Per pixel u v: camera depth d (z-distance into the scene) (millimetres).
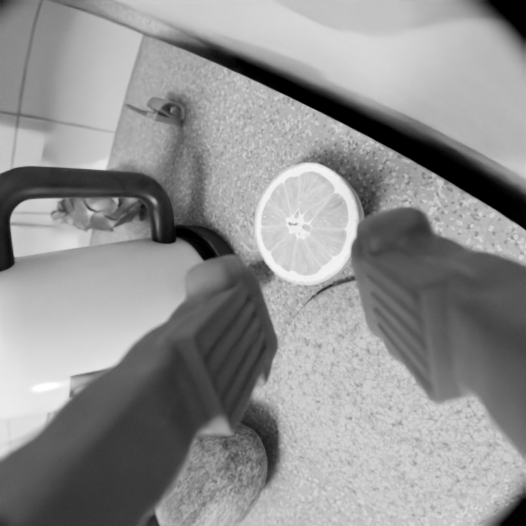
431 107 139
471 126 128
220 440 270
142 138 423
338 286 232
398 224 71
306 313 253
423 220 70
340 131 231
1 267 205
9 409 195
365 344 221
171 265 277
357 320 224
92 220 400
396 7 62
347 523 248
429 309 51
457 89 93
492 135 120
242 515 261
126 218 415
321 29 110
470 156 209
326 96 379
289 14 110
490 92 78
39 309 201
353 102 293
